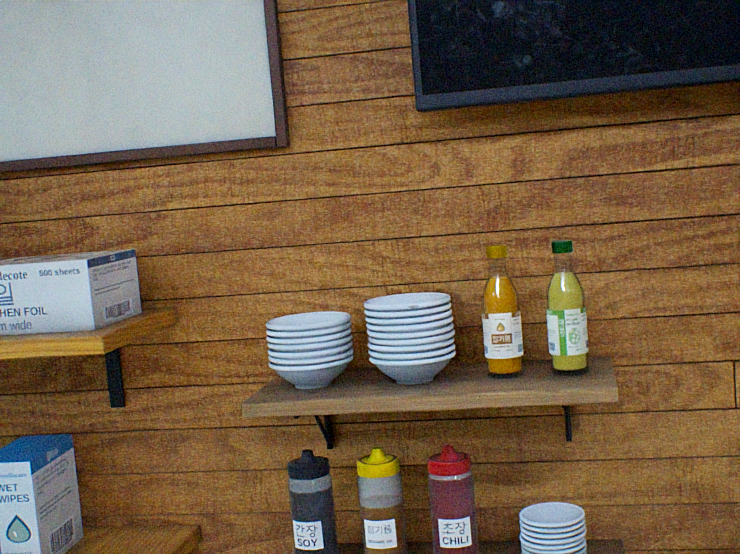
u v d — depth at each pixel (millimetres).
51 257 1573
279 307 1647
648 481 1570
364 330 1626
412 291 1604
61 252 1705
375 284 1614
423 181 1581
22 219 1710
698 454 1552
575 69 1427
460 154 1566
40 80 1666
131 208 1673
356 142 1593
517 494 1610
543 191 1549
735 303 1518
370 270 1612
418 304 1435
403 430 1632
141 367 1702
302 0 1583
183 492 1714
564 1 1419
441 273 1592
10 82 1676
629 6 1405
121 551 1615
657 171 1516
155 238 1671
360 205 1603
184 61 1618
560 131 1535
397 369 1454
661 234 1526
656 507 1573
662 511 1572
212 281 1662
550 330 1452
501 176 1558
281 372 1493
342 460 1657
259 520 1694
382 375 1560
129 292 1583
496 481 1614
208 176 1643
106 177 1674
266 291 1647
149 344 1700
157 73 1629
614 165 1526
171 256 1670
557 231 1553
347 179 1602
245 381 1671
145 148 1639
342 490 1662
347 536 1669
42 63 1662
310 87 1596
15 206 1710
